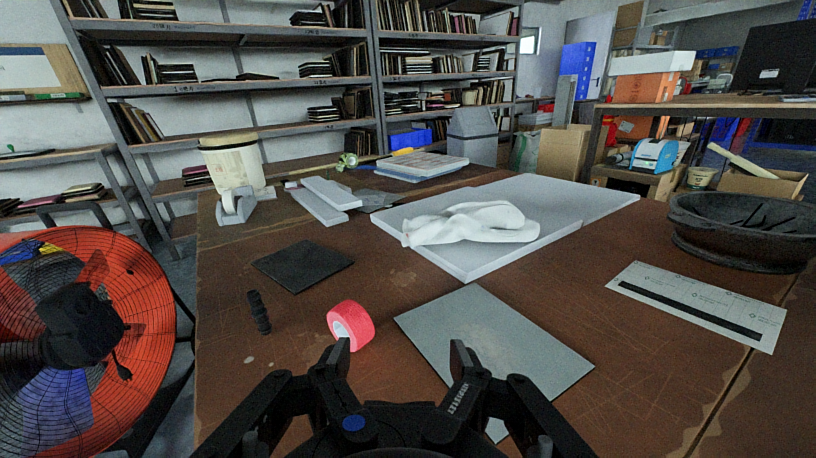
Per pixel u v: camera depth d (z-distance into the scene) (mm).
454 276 436
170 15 1816
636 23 6365
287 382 139
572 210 607
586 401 255
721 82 8013
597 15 5855
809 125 3452
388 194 811
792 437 219
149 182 2552
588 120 5802
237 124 2756
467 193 719
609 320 338
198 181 2192
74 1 1657
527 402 128
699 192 502
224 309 403
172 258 2157
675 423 233
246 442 103
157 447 973
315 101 3054
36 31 1967
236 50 2386
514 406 141
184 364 1284
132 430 1031
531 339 315
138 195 2499
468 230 467
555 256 470
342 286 434
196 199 2780
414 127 3321
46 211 905
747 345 295
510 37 3152
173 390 1117
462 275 418
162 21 1727
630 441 224
